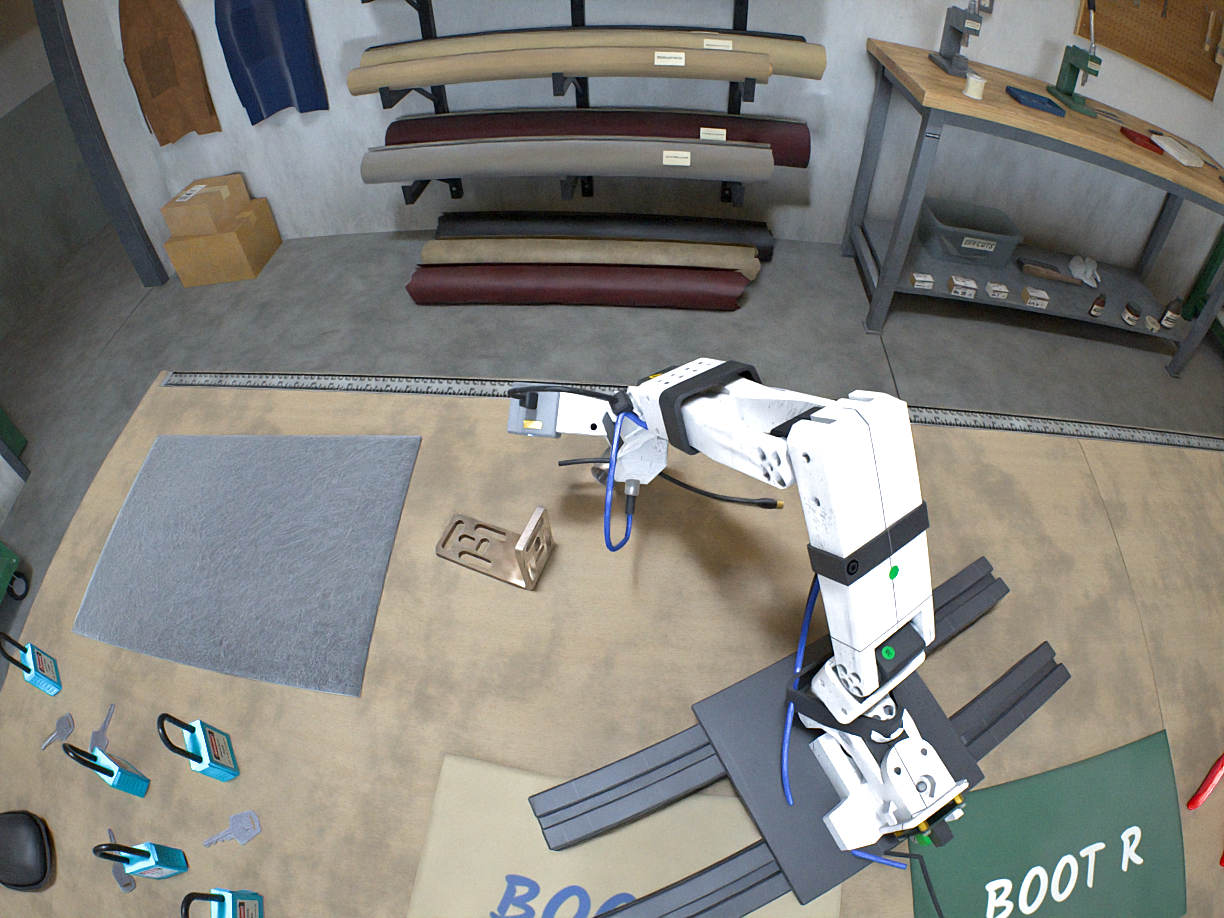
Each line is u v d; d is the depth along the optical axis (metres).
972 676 0.426
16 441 1.702
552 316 2.073
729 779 0.392
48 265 2.632
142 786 0.353
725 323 2.030
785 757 0.335
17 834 0.270
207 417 0.635
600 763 0.403
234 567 0.501
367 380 0.659
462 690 0.440
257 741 0.402
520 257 2.148
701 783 0.356
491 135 1.927
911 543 0.255
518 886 0.344
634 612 0.481
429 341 2.012
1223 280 1.484
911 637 0.270
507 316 2.081
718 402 0.323
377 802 0.380
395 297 2.188
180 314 2.241
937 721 0.363
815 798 0.338
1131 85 1.484
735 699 0.386
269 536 0.523
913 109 1.849
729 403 0.329
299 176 2.298
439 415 0.623
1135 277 2.048
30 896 0.251
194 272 2.314
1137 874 0.279
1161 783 0.326
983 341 1.977
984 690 0.403
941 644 0.431
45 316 2.414
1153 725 0.365
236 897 0.288
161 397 0.662
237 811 0.362
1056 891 0.294
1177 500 0.517
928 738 0.356
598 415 0.425
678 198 2.298
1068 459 0.564
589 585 0.498
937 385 1.832
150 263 2.314
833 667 0.296
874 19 1.616
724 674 0.445
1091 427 0.591
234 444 0.599
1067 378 1.855
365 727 0.417
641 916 0.300
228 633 0.457
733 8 1.677
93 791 0.346
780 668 0.399
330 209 2.435
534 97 2.009
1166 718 0.365
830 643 0.408
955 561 0.496
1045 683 0.374
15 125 2.013
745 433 0.278
